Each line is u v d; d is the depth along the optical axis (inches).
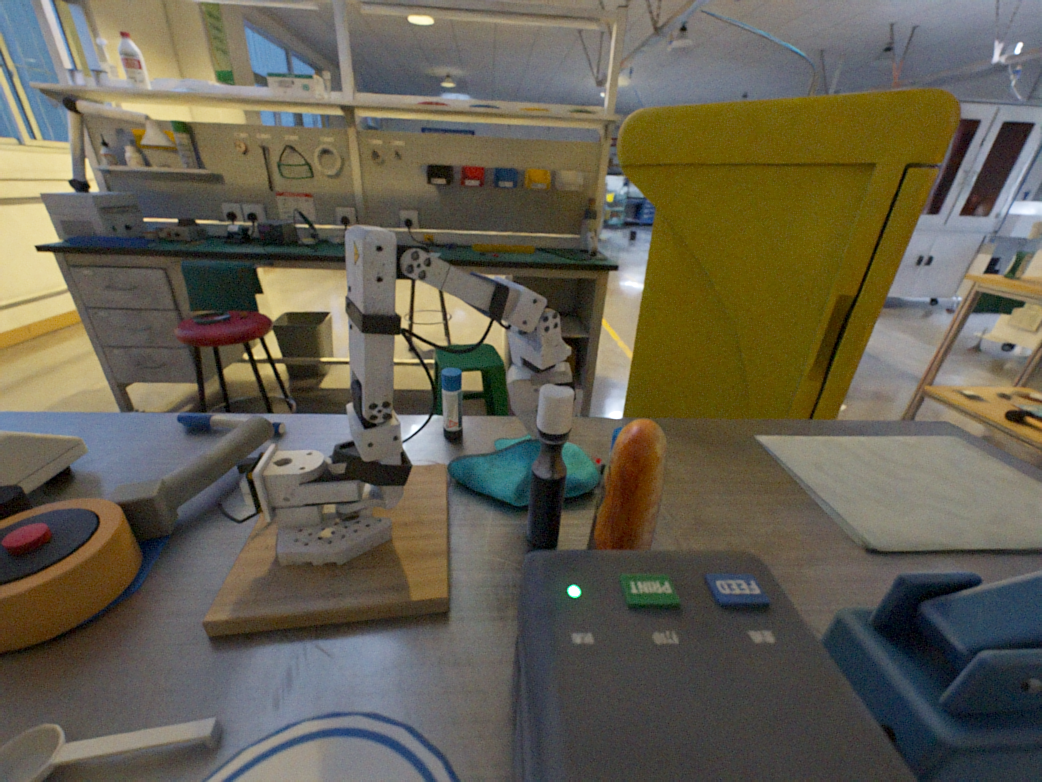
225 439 18.18
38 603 11.29
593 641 6.84
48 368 98.06
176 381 78.55
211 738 9.69
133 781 9.25
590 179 80.90
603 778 5.27
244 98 67.41
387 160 77.79
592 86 363.46
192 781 9.29
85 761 9.52
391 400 13.07
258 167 77.26
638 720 5.86
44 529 12.35
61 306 121.67
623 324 147.86
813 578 14.89
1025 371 87.73
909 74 286.05
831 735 5.80
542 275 74.01
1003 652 8.38
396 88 409.32
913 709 9.32
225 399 70.53
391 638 12.34
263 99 67.59
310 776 6.23
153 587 13.51
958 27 205.01
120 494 14.45
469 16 69.14
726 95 374.37
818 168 37.65
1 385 89.82
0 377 93.07
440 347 12.05
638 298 183.14
